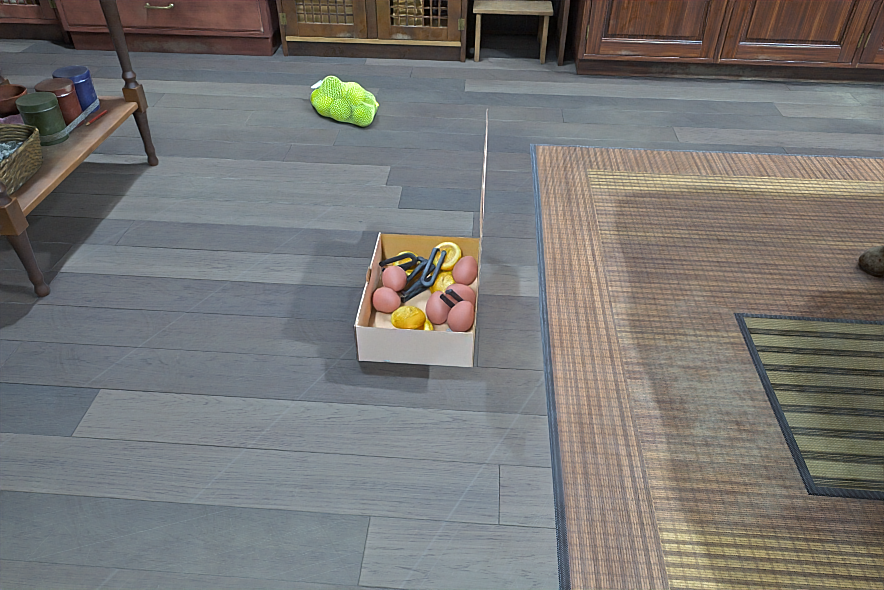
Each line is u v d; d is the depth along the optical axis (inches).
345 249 70.61
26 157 63.49
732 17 100.67
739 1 99.24
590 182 81.66
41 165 66.63
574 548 44.03
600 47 104.75
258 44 113.90
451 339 55.38
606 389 55.07
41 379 55.70
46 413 52.89
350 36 112.17
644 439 51.08
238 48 114.57
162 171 83.34
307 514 46.09
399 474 48.67
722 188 80.79
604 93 103.63
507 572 42.92
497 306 63.58
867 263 66.96
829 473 48.61
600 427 51.96
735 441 51.01
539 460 49.74
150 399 54.09
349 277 66.85
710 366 57.24
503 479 48.40
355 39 112.40
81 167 83.96
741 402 54.09
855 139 91.88
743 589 41.96
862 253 67.95
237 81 106.20
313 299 64.15
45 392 54.62
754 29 101.64
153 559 43.44
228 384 55.44
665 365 57.29
